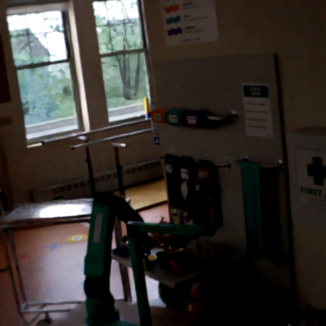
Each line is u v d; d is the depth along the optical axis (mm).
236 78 2518
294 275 2502
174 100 2946
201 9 2633
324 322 2400
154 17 2962
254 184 2451
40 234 6035
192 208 2940
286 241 2474
